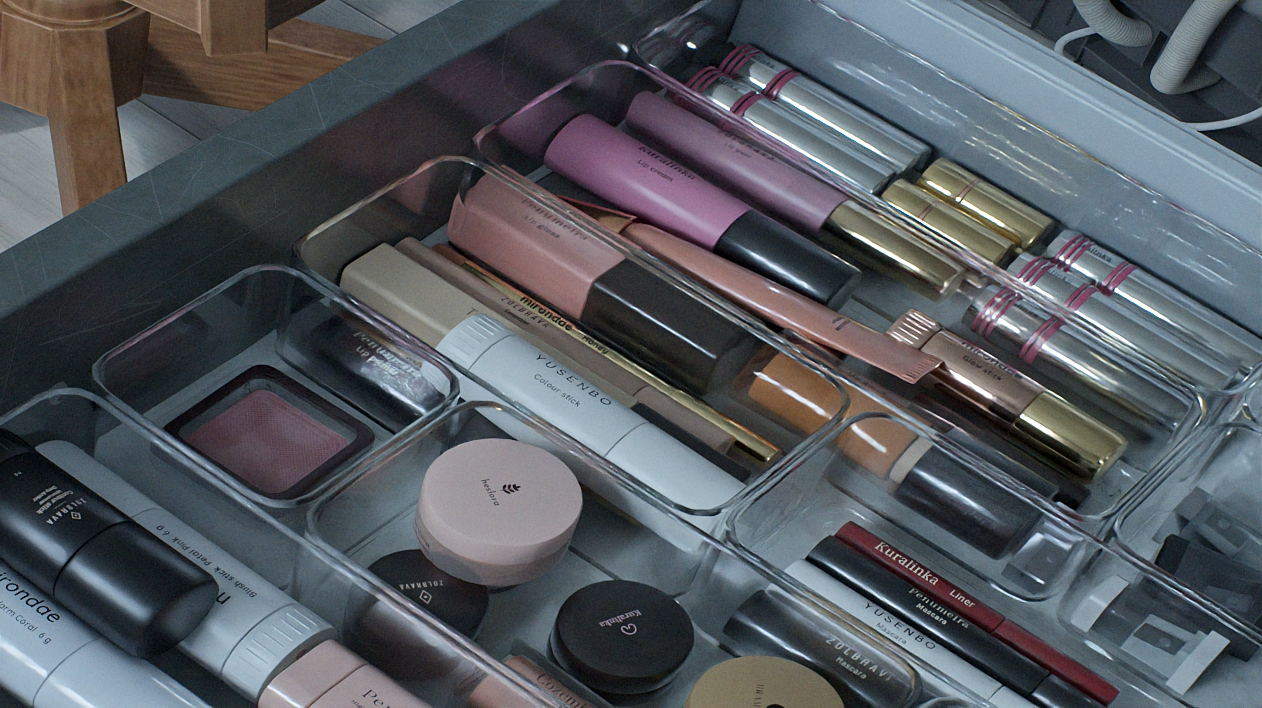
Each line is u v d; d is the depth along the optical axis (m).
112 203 0.635
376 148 0.702
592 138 0.780
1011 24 1.926
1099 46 1.883
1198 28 1.737
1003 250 0.788
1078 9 1.819
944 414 0.745
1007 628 0.688
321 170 0.684
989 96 0.799
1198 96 1.861
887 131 0.817
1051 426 0.736
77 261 0.618
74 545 0.598
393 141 0.707
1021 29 1.924
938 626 0.680
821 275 0.757
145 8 1.250
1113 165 0.786
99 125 1.450
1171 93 1.806
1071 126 0.786
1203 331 0.780
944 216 0.794
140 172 1.625
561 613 0.649
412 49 0.701
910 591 0.686
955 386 0.746
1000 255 0.788
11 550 0.604
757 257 0.762
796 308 0.744
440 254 0.747
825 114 0.820
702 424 0.715
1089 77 0.785
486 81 0.728
